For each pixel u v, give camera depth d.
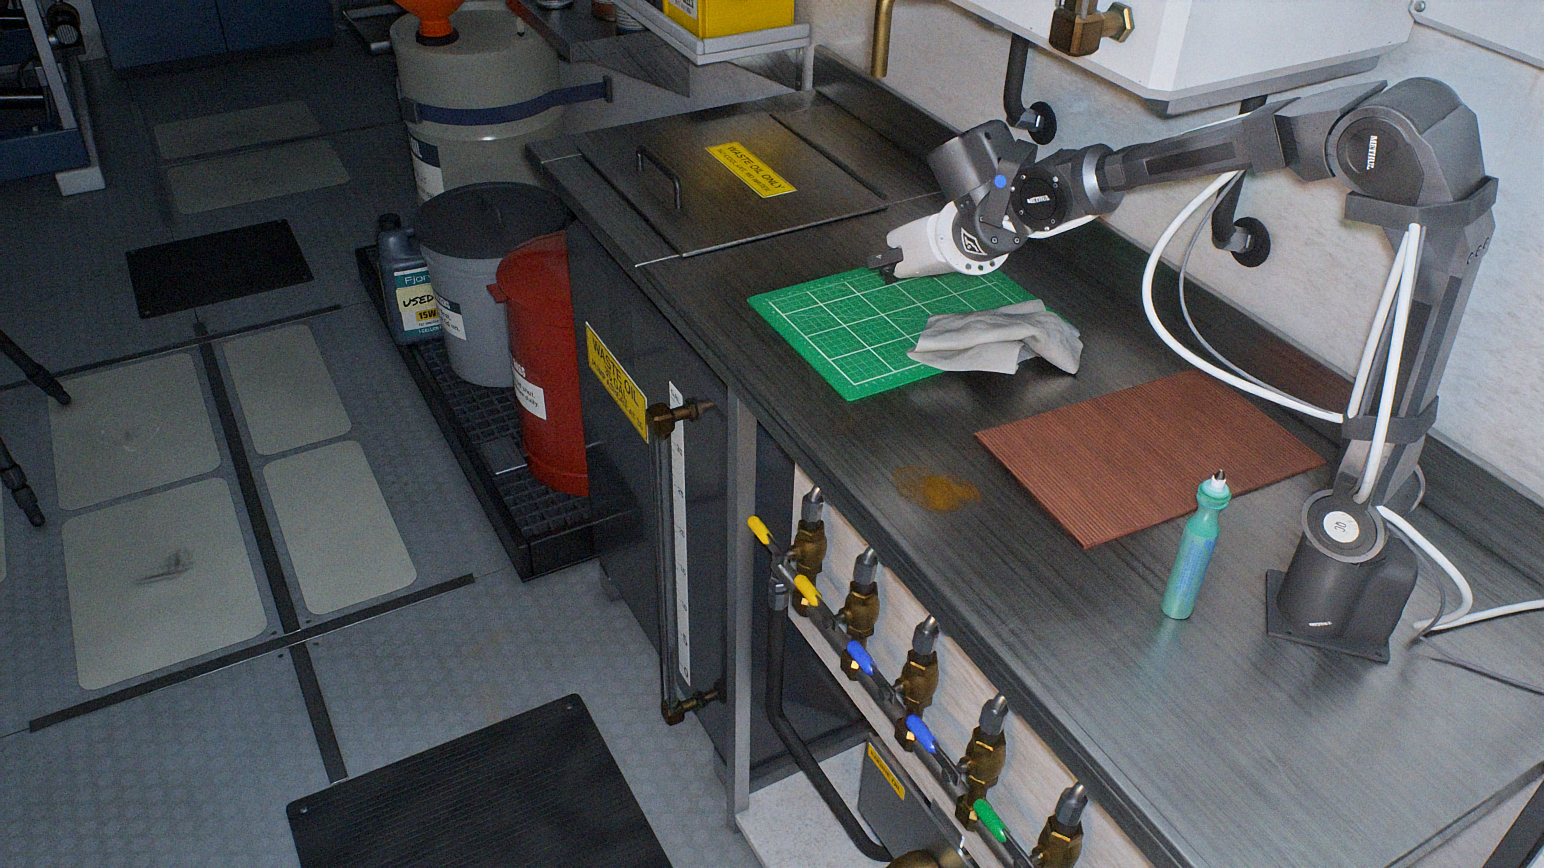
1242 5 0.852
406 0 2.420
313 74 4.130
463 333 2.427
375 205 3.350
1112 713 0.885
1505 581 1.008
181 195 3.371
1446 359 0.818
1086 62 0.921
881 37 0.962
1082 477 1.101
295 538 2.251
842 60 1.764
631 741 1.899
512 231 2.348
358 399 2.613
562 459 2.189
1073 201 0.945
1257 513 1.072
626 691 1.980
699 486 1.539
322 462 2.433
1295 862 0.787
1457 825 0.820
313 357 2.735
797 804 1.755
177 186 3.416
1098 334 1.306
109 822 1.750
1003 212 0.997
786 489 1.464
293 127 3.762
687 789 1.829
